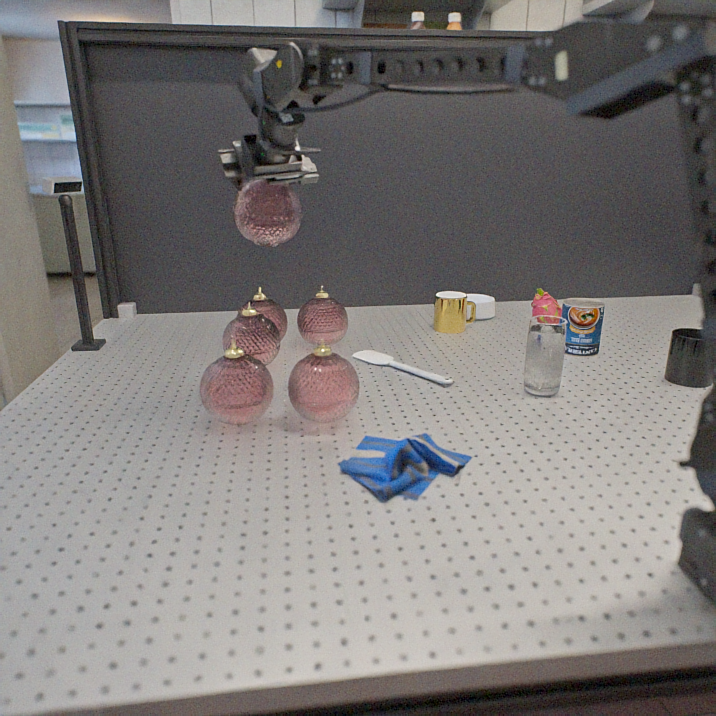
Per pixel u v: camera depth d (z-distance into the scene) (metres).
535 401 1.064
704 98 0.517
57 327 4.474
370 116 1.581
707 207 0.561
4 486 0.799
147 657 0.525
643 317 1.611
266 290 1.696
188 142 1.547
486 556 0.653
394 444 0.904
